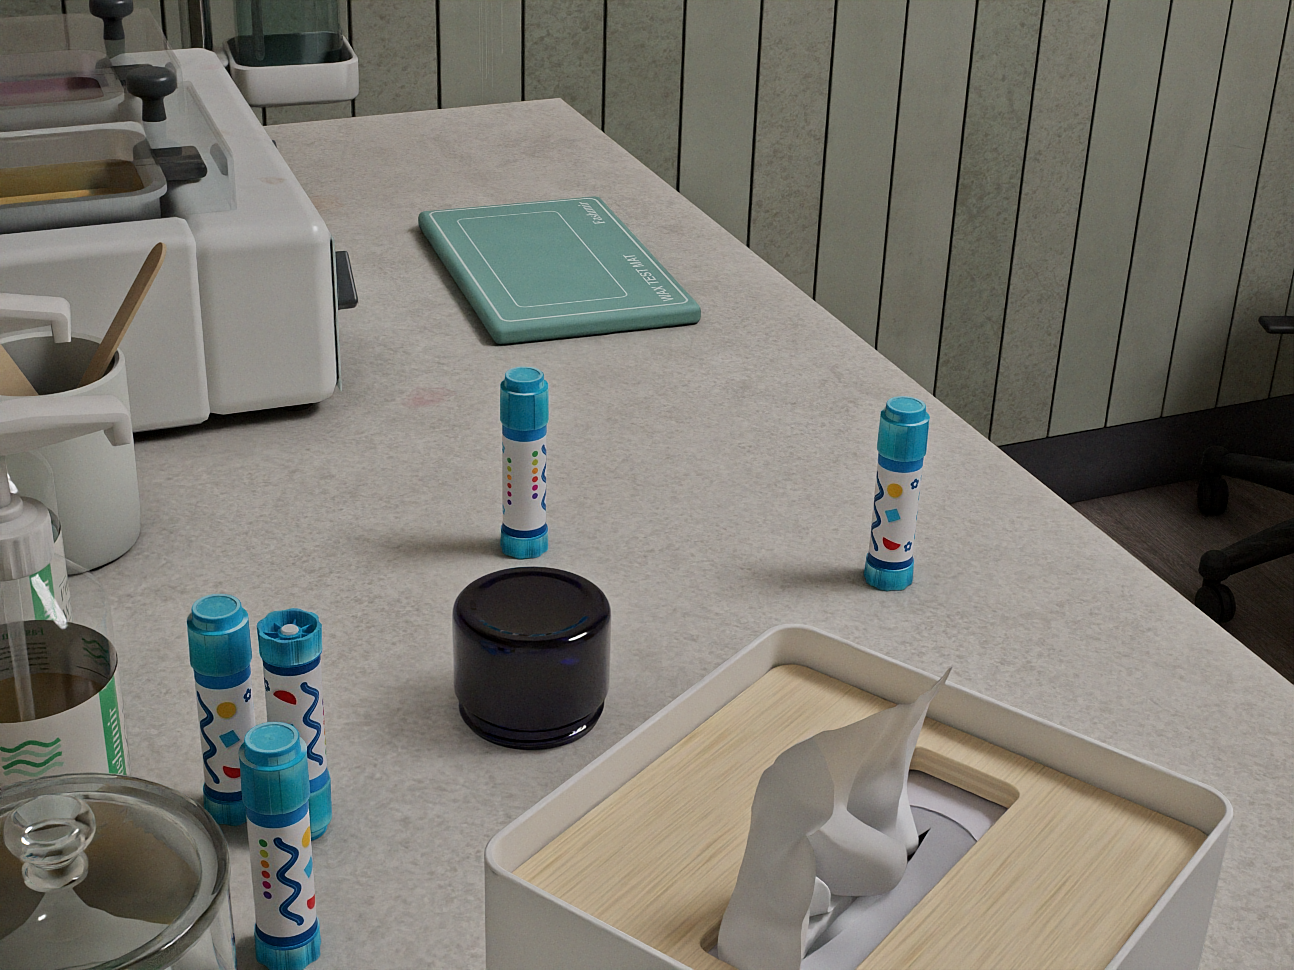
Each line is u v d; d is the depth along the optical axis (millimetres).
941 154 2367
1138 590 839
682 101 2194
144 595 809
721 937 418
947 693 492
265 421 957
